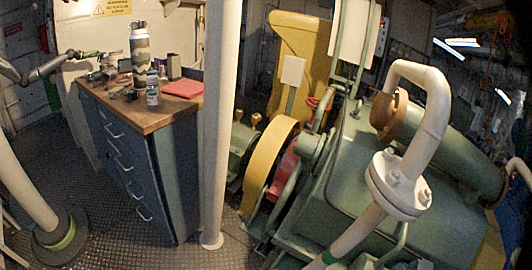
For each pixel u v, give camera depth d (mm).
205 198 747
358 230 285
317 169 702
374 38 763
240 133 1253
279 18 1216
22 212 903
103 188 1290
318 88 1450
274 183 981
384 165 231
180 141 608
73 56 791
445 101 116
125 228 1040
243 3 2724
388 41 1516
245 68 2754
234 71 457
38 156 1493
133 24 512
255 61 2740
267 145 969
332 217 575
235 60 440
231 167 1274
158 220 855
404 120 379
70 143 1740
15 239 696
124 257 875
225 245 1011
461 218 219
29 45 1575
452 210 263
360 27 793
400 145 502
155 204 740
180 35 1563
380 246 455
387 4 1360
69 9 726
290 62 1145
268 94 2890
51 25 816
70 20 774
